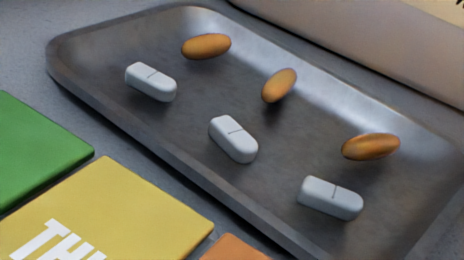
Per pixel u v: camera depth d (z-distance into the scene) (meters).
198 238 0.087
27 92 0.160
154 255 0.083
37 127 0.099
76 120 0.155
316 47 0.222
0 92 0.105
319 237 0.138
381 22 0.197
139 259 0.081
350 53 0.213
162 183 0.143
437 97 0.205
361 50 0.209
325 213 0.139
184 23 0.202
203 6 0.203
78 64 0.170
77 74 0.167
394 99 0.203
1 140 0.095
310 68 0.186
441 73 0.196
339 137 0.174
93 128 0.154
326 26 0.211
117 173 0.095
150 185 0.094
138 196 0.091
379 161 0.168
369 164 0.166
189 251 0.086
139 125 0.141
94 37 0.174
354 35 0.207
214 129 0.150
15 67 0.169
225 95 0.179
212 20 0.203
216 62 0.194
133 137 0.143
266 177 0.151
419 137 0.170
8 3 0.198
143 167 0.146
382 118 0.176
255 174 0.151
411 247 0.127
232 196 0.127
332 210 0.137
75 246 0.081
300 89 0.188
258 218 0.125
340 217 0.138
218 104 0.174
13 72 0.167
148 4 0.221
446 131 0.193
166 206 0.091
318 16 0.210
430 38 0.190
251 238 0.134
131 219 0.087
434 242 0.130
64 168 0.094
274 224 0.123
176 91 0.175
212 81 0.184
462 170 0.159
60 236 0.082
